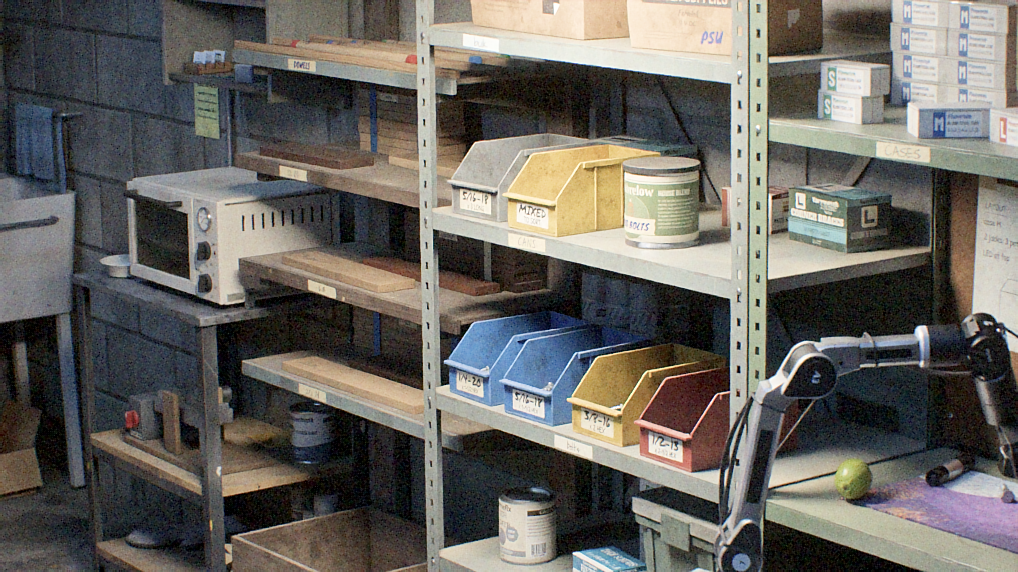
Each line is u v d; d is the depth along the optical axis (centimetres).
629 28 397.5
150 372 652.0
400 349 525.0
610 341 447.2
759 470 338.7
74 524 653.0
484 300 480.9
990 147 337.5
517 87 471.6
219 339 609.4
